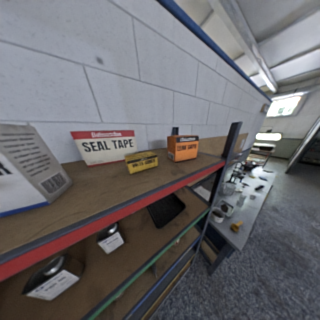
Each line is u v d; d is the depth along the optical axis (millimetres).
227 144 335
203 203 479
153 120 500
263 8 1242
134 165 228
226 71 695
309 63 2345
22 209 127
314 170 2923
